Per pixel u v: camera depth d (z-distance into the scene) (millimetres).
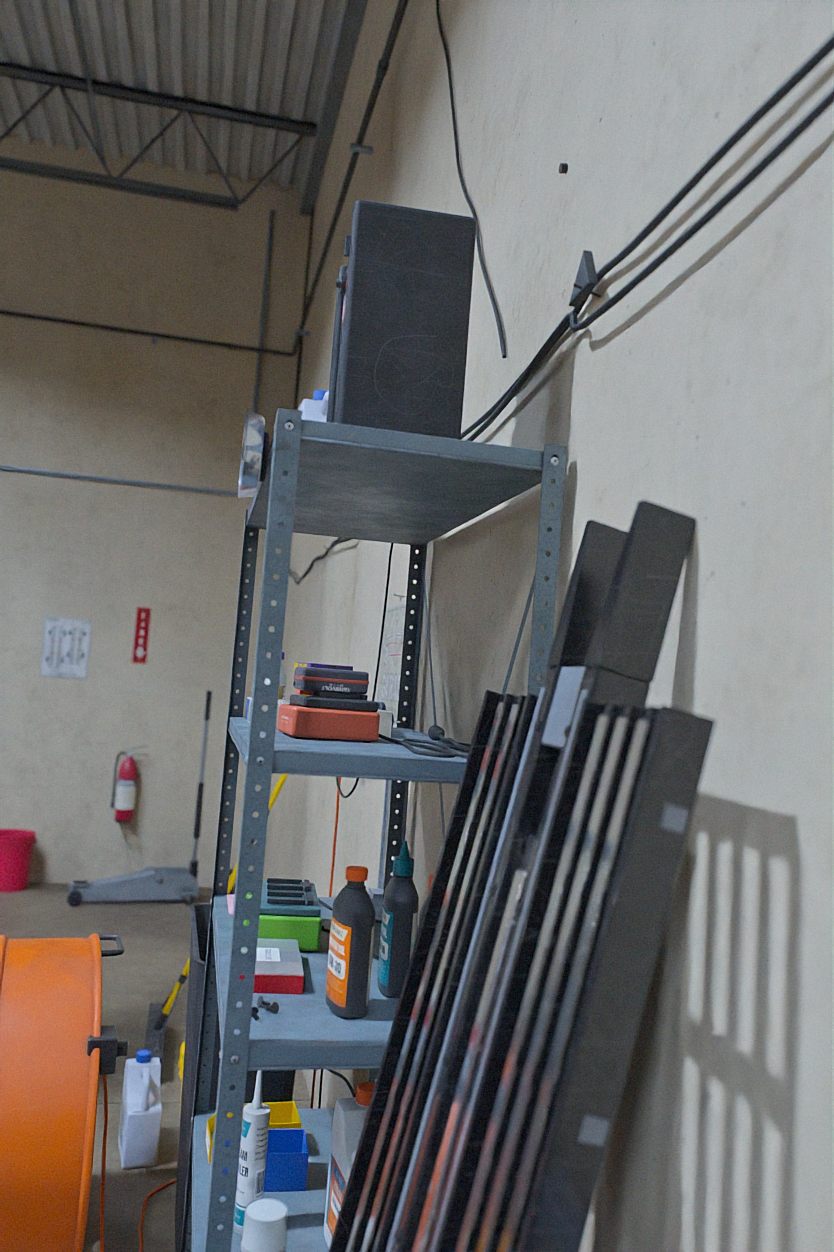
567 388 1600
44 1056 2140
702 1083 1018
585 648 1238
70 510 6845
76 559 6840
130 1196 2854
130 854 6834
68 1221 2091
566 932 969
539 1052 953
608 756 998
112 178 6107
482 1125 1036
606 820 981
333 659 4050
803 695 908
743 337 1070
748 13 1123
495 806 1312
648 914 886
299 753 1418
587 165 1600
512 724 1319
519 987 1051
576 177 1648
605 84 1552
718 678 1058
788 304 990
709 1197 987
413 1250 1121
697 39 1245
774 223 1029
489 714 1446
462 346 1541
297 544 6129
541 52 1911
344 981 1525
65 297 6899
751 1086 933
